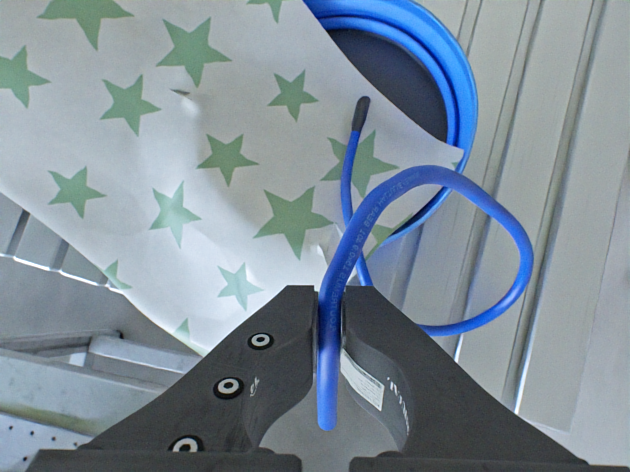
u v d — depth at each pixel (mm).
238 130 309
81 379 690
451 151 295
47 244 343
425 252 303
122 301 1203
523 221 297
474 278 297
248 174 300
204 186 295
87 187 316
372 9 319
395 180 139
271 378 112
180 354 1021
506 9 323
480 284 294
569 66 310
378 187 135
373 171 306
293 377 118
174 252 314
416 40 319
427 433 87
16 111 285
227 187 294
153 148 312
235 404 94
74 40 280
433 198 296
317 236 280
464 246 300
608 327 554
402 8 309
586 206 293
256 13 311
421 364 104
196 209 300
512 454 83
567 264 289
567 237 292
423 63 320
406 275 314
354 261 128
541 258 303
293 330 116
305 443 1078
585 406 558
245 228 287
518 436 86
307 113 319
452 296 295
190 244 308
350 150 300
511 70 316
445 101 310
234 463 71
